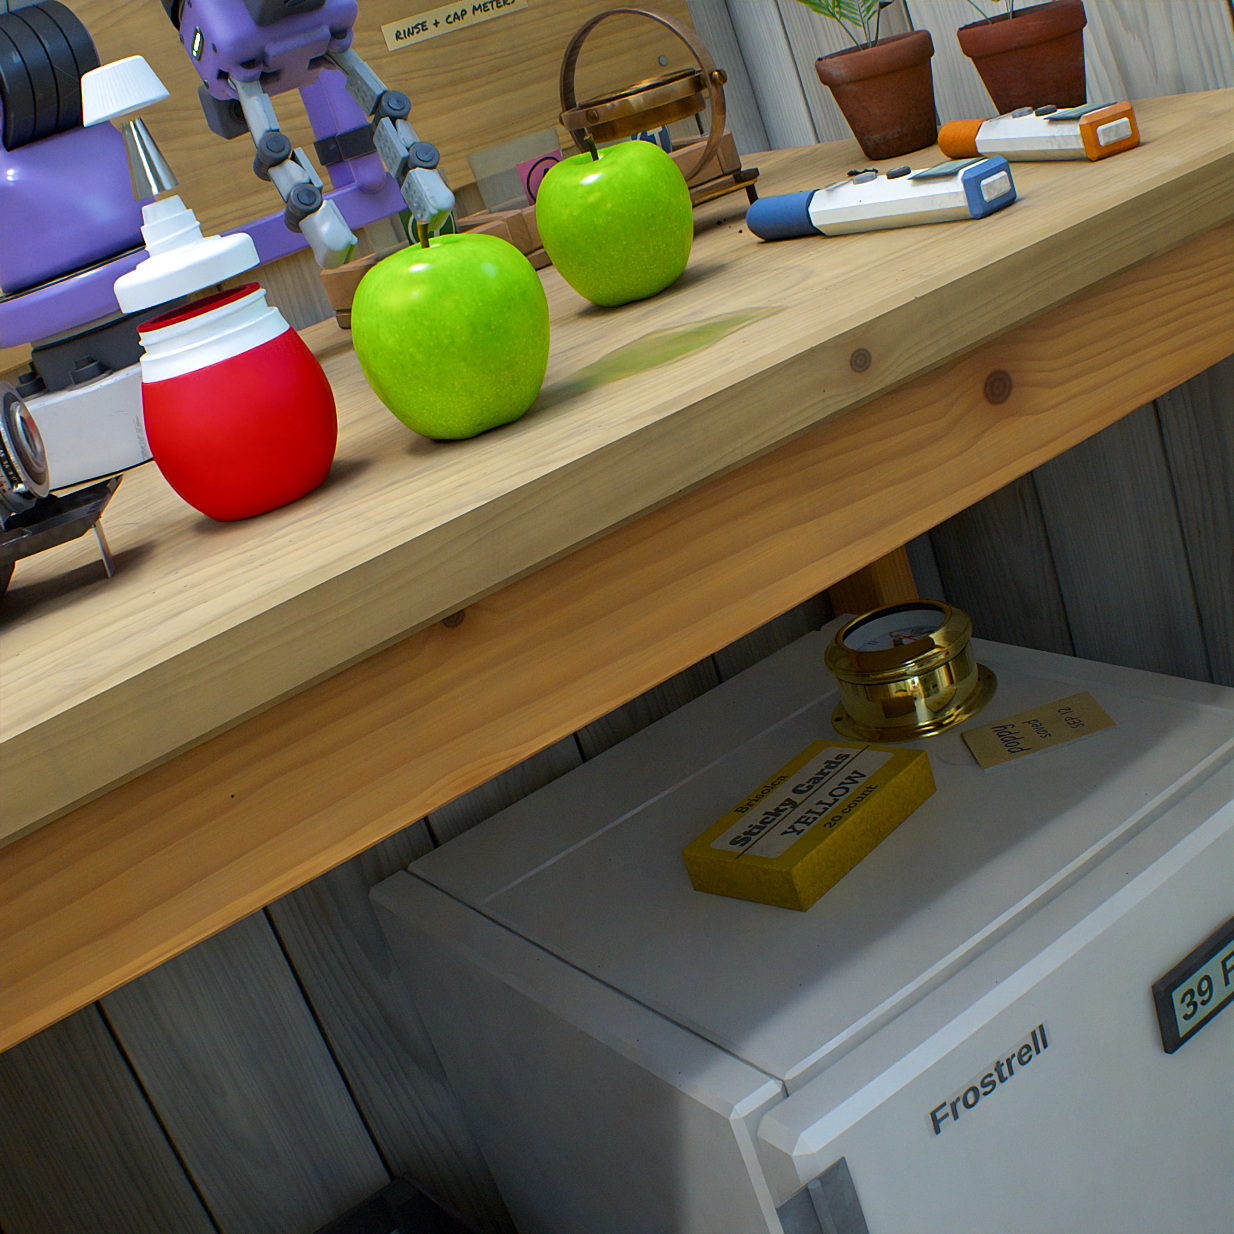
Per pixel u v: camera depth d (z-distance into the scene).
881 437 0.713
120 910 0.562
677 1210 0.961
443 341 0.628
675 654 0.671
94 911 0.557
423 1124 1.315
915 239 0.765
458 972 1.097
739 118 1.357
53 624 0.600
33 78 0.825
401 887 1.178
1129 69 1.047
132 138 0.620
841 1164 0.801
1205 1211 0.976
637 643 0.661
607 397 0.653
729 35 1.342
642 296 0.828
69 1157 1.160
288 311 1.177
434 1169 1.325
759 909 1.004
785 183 1.085
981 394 0.741
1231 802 0.943
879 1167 0.818
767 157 1.259
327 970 1.255
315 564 0.558
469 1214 1.348
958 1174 0.849
